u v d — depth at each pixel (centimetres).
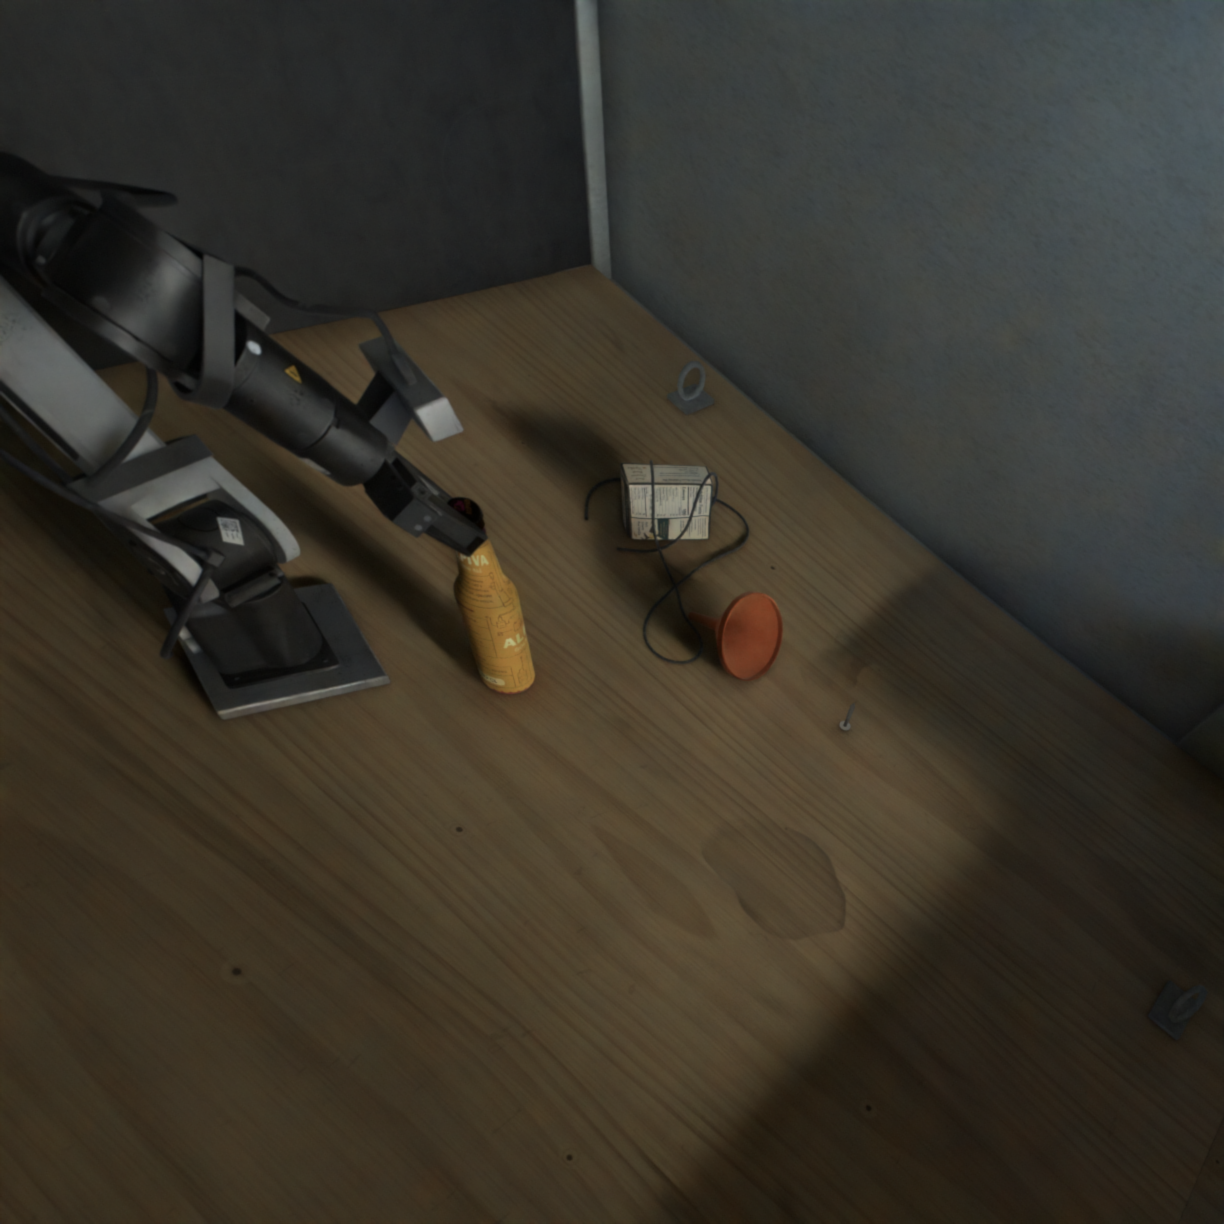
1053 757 104.0
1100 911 93.4
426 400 56.8
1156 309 86.3
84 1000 62.9
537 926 74.0
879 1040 77.6
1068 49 79.0
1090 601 111.4
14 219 45.6
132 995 63.8
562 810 80.4
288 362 53.2
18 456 83.5
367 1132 63.1
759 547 107.8
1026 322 95.0
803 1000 77.4
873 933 83.3
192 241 89.9
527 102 105.8
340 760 76.9
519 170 110.1
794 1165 69.9
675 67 104.5
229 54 82.8
